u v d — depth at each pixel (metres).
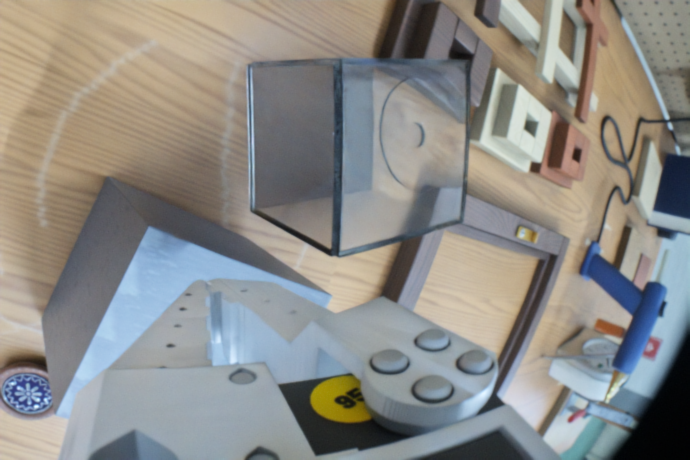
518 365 0.353
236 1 0.239
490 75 0.298
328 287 0.274
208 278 0.158
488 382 0.052
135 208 0.169
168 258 0.152
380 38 0.271
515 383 0.390
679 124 0.519
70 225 0.222
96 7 0.217
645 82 0.463
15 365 0.208
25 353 0.218
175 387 0.068
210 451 0.052
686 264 0.983
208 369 0.073
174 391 0.066
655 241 0.575
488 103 0.294
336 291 0.277
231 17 0.239
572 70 0.321
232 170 0.246
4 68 0.206
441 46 0.250
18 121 0.210
